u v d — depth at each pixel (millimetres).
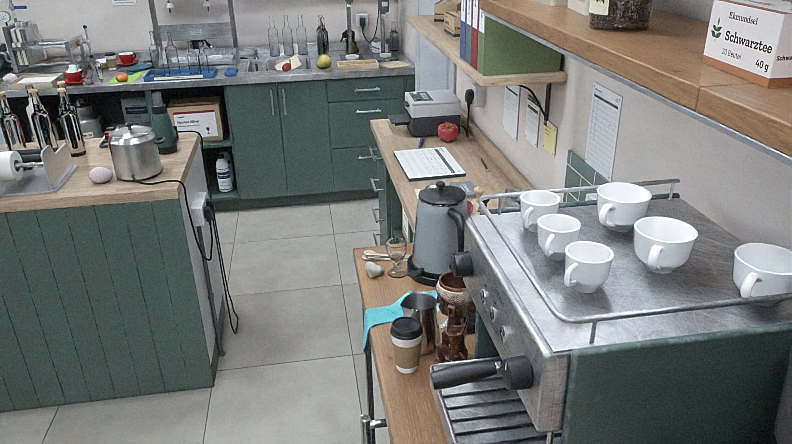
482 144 2554
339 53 4374
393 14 4440
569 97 1736
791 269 813
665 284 859
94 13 4132
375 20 4438
